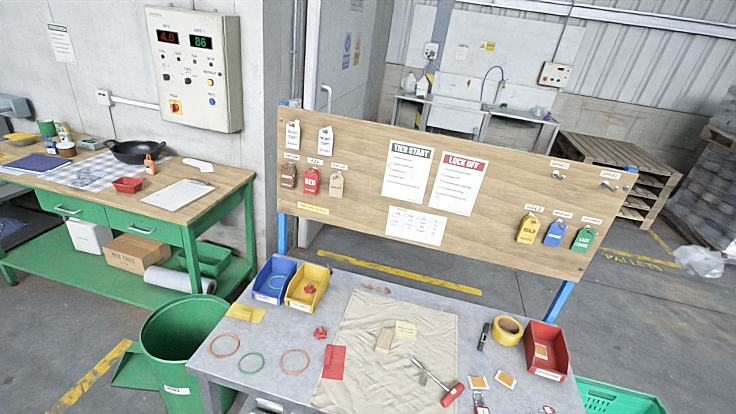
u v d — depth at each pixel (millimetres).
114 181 1632
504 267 3007
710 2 3951
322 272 1362
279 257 1496
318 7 2002
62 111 2182
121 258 2065
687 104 4441
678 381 2159
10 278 2131
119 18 1799
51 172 1726
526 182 1107
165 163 1979
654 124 4582
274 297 1234
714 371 2266
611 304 2742
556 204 1116
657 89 4445
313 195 1323
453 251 1290
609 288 2925
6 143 1956
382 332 1167
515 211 1161
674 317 2697
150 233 1622
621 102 4563
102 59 1938
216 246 2266
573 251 1176
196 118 1794
